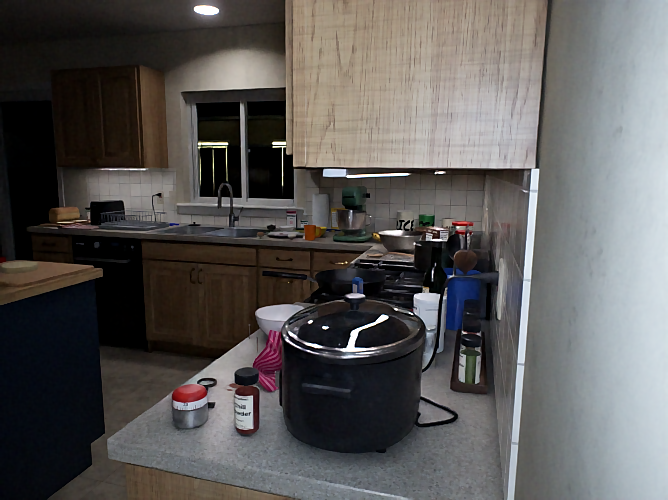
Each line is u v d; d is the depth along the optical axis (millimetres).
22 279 1925
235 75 3746
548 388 423
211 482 773
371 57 605
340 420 745
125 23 3638
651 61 211
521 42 555
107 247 3563
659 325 186
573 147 372
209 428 860
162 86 3898
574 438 316
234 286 3306
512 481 634
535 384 501
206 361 3488
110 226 3616
